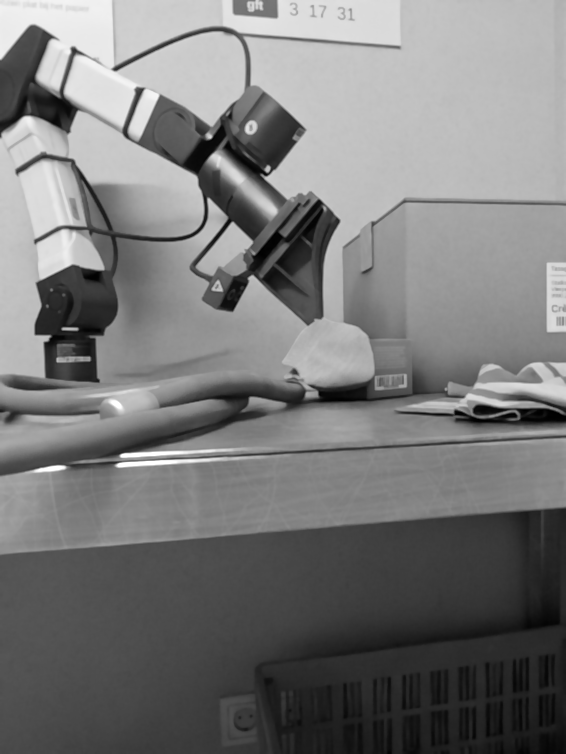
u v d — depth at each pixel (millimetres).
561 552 988
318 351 529
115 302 690
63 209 659
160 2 839
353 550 931
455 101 932
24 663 841
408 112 918
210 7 853
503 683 846
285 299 565
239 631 900
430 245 569
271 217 546
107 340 845
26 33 631
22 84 639
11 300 818
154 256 853
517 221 582
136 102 595
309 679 789
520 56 950
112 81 614
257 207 550
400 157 918
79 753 862
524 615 995
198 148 566
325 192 898
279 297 557
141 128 591
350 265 774
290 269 562
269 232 538
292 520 277
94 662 860
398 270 585
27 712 845
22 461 228
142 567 868
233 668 901
